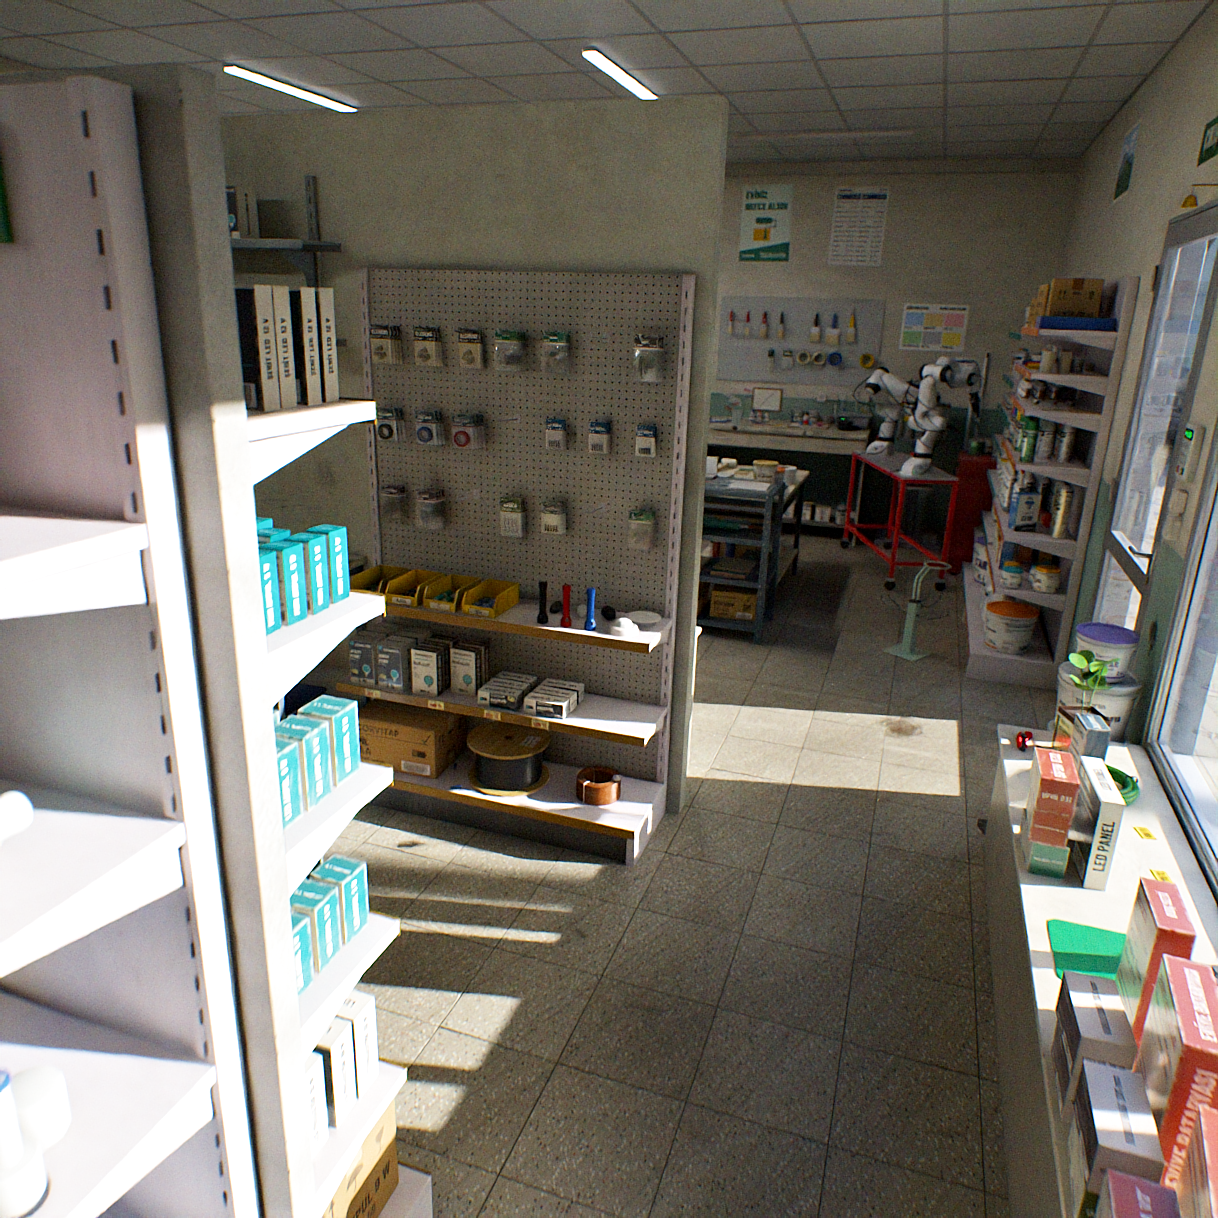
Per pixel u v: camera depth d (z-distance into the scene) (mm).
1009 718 4357
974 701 4539
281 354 1172
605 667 3330
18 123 877
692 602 3186
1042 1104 1777
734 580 5160
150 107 865
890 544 7405
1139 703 3153
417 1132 2089
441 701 3252
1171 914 1635
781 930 2811
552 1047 2340
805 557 7117
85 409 950
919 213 7253
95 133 835
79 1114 1087
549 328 3041
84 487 980
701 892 2982
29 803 1083
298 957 1375
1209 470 2750
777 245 7662
